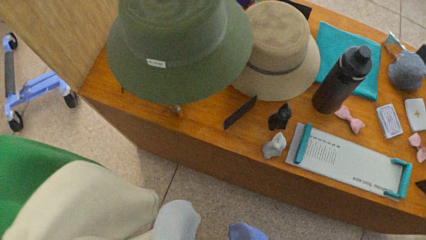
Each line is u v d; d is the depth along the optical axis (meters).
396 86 0.795
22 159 0.338
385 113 0.773
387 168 0.737
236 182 1.347
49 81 1.560
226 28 0.512
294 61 0.685
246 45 0.540
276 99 0.750
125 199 0.444
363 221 1.157
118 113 0.890
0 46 1.769
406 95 0.805
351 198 0.802
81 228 0.277
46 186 0.249
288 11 0.681
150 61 0.482
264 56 0.664
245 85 0.750
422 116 0.771
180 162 1.419
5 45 1.603
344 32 0.862
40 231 0.199
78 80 0.808
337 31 0.863
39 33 0.580
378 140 0.767
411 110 0.778
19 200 0.326
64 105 1.616
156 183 1.482
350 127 0.780
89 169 0.338
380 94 0.807
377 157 0.747
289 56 0.657
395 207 0.711
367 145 0.764
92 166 0.360
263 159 0.762
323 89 0.706
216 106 0.805
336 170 0.741
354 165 0.743
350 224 1.394
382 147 0.761
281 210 1.430
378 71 0.824
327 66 0.828
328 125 0.783
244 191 1.463
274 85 0.735
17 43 1.755
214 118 0.796
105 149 1.537
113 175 0.446
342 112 0.784
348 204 0.904
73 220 0.259
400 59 0.742
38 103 1.625
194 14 0.423
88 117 1.591
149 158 1.520
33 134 1.569
